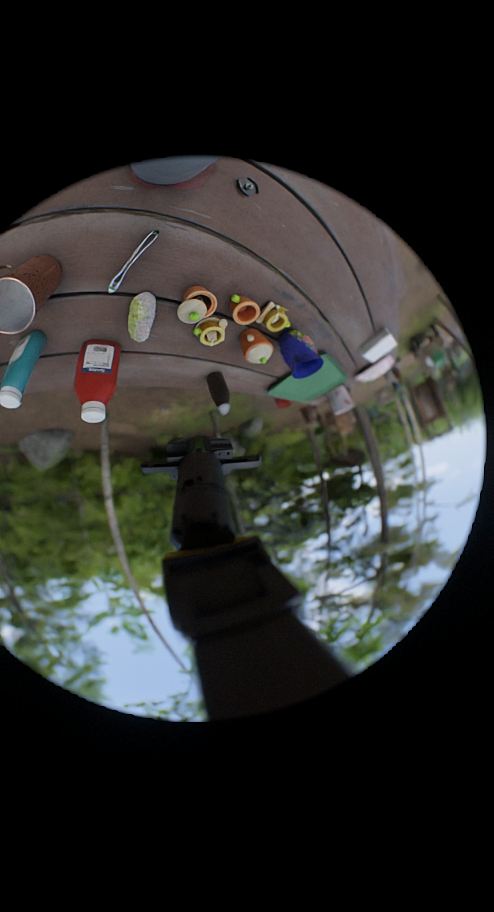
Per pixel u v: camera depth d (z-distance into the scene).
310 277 0.163
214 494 0.136
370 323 0.237
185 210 0.061
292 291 0.207
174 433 3.454
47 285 0.079
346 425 4.021
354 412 4.694
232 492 2.352
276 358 0.445
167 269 0.158
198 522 0.104
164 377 0.453
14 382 0.135
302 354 0.289
